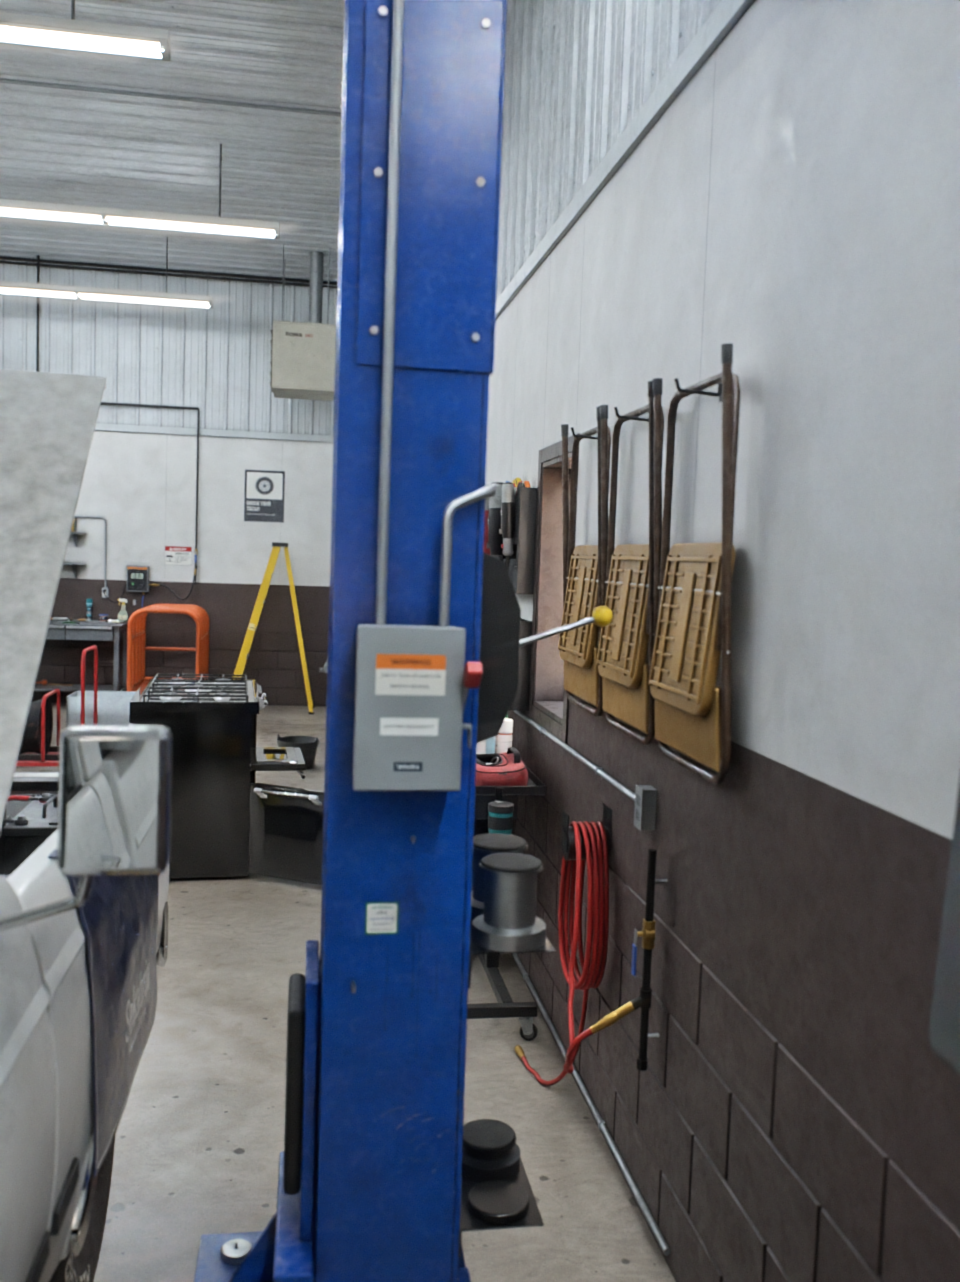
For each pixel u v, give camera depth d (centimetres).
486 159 192.7
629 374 318.4
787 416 212.0
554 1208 289.9
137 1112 331.3
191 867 561.7
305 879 555.1
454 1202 206.8
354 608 195.3
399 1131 203.8
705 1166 244.0
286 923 504.0
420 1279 206.6
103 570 1169.9
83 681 774.3
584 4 383.7
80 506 1161.3
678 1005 263.8
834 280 194.2
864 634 180.7
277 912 518.9
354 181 189.9
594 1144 322.4
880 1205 171.0
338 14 602.8
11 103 740.3
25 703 199.9
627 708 294.2
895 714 170.7
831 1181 186.7
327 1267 203.5
